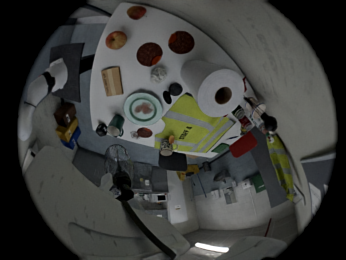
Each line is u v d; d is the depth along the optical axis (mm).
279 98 187
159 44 220
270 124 226
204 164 3058
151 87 353
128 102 370
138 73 295
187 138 656
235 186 1971
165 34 191
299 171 194
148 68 288
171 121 515
